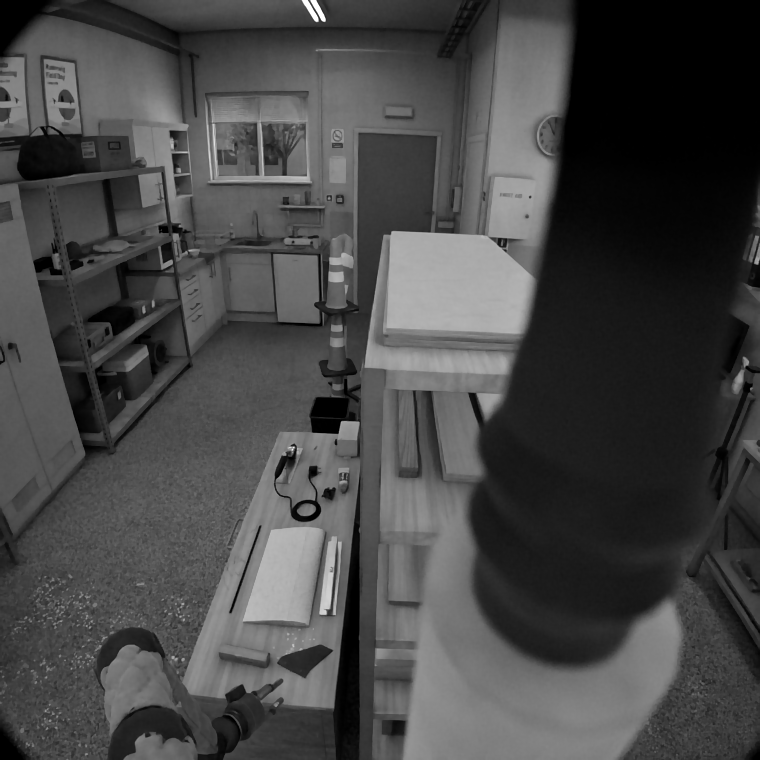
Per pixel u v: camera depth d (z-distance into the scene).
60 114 2.985
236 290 5.392
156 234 4.300
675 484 0.054
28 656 1.746
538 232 3.830
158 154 3.992
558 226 0.050
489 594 0.077
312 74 4.845
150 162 3.864
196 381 4.152
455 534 0.097
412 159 5.245
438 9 3.886
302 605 1.280
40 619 1.923
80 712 1.582
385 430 1.066
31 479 2.454
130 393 3.563
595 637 0.067
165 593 2.144
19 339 2.330
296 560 1.421
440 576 0.087
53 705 1.580
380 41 4.688
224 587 1.340
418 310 0.796
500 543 0.069
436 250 1.304
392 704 1.080
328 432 2.917
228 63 4.783
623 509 0.054
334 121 5.069
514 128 3.471
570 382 0.053
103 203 3.688
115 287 3.983
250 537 1.526
